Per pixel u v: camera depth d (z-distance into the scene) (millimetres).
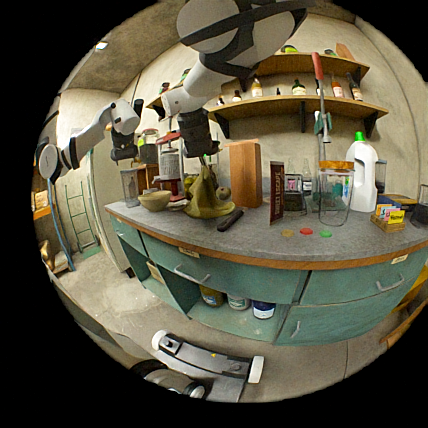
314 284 223
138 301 585
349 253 168
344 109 465
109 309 319
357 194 350
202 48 60
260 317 539
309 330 259
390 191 516
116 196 814
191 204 500
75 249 655
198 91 178
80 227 883
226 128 758
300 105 525
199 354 238
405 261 123
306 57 391
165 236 306
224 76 127
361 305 182
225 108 588
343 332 214
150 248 404
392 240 147
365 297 182
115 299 467
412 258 108
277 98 492
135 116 215
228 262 279
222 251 248
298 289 257
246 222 359
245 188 484
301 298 245
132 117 207
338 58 303
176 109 233
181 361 161
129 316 387
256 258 227
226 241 261
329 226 285
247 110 631
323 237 240
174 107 224
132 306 502
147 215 420
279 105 559
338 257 176
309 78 555
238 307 628
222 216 414
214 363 195
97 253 945
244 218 390
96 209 602
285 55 411
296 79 499
